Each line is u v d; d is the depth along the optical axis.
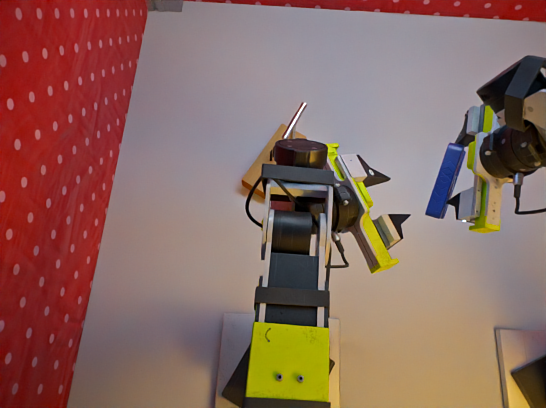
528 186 0.942
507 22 1.102
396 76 1.037
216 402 0.764
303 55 1.053
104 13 0.835
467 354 0.817
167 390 0.785
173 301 0.841
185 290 0.849
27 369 0.641
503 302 0.853
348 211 0.561
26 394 0.642
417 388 0.795
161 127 0.976
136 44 1.021
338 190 0.554
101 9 0.821
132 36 0.992
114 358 0.803
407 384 0.797
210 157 0.952
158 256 0.872
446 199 0.640
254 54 1.051
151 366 0.799
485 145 0.543
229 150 0.959
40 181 0.647
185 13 1.092
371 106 1.006
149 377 0.793
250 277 0.860
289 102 1.005
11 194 0.579
